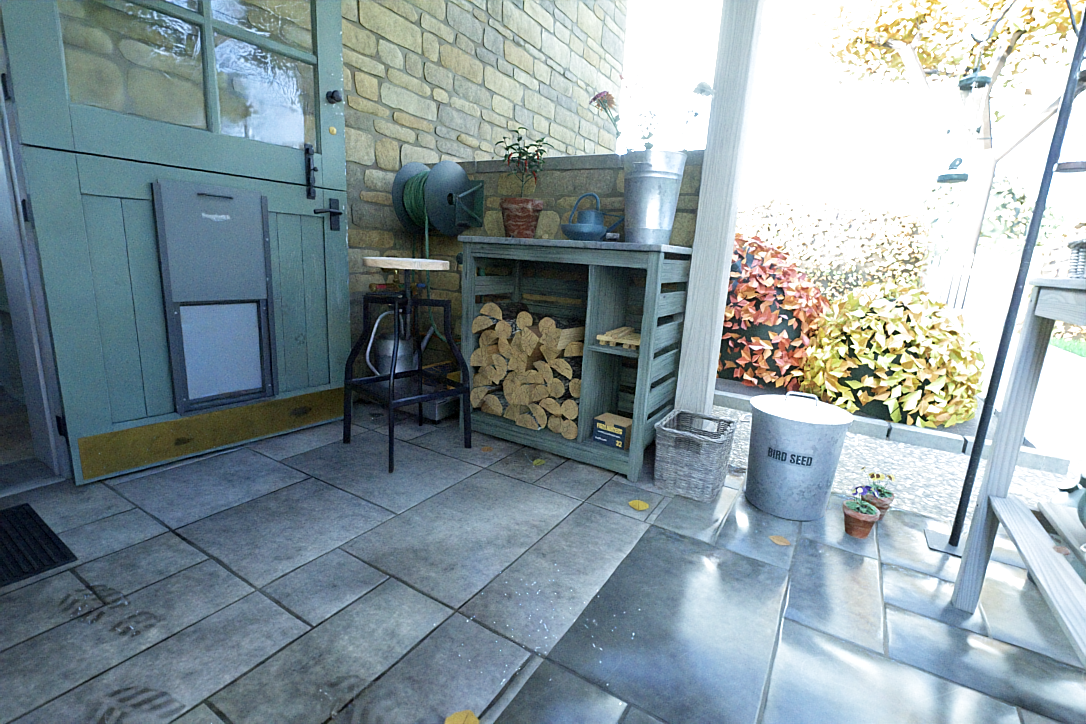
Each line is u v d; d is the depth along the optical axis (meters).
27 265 1.555
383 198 2.632
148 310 1.704
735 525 1.650
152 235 1.678
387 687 0.972
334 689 0.961
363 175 2.517
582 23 4.011
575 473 1.970
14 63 1.363
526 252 2.016
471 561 1.378
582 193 2.320
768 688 1.023
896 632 1.202
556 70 3.812
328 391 2.289
